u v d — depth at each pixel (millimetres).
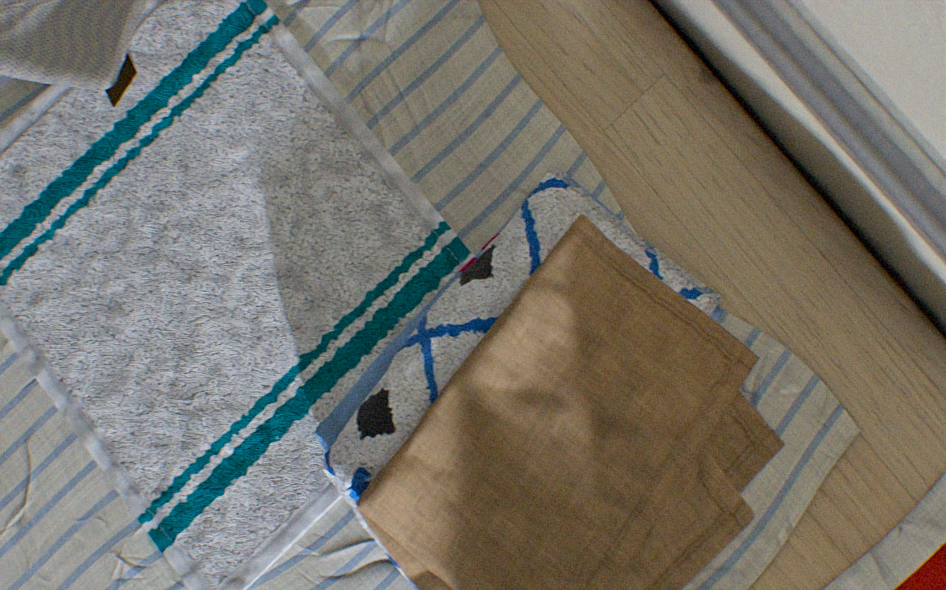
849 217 924
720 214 932
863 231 919
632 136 949
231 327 949
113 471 939
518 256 911
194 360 947
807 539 886
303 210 959
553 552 878
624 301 907
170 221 968
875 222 892
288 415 933
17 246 977
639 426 887
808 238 922
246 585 915
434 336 907
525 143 954
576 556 879
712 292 916
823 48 451
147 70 991
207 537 924
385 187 956
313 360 938
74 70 989
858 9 730
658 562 888
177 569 922
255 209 963
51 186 982
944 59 687
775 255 923
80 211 976
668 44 958
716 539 889
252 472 928
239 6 993
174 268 961
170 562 923
